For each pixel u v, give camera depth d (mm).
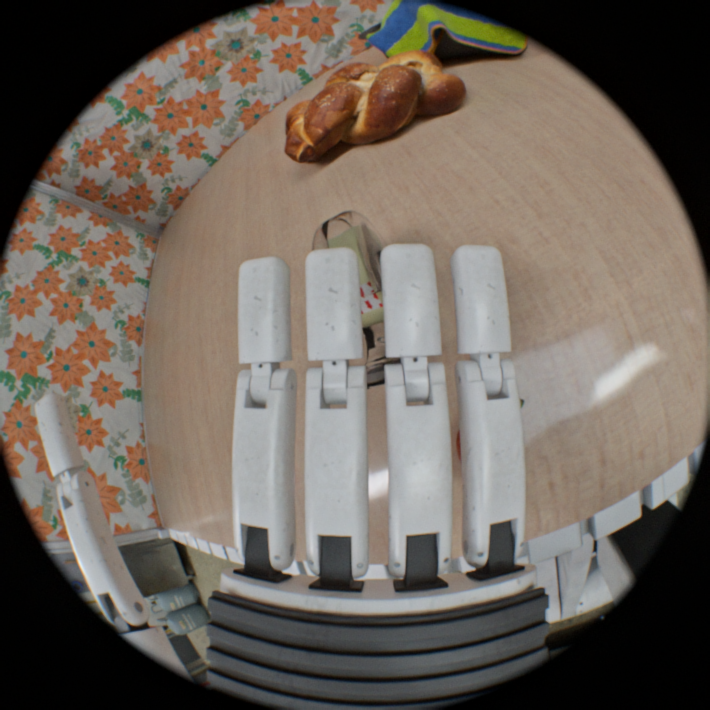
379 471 156
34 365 215
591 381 101
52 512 159
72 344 304
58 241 281
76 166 245
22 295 198
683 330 64
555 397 111
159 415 348
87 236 359
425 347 58
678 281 66
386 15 114
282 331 64
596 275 103
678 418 61
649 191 72
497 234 139
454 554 120
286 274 67
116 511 273
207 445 257
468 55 156
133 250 491
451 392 142
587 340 104
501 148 140
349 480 52
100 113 181
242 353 63
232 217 316
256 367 65
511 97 133
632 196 83
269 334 62
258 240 264
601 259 101
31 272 218
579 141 103
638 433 78
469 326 58
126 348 424
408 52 140
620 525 70
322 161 238
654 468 66
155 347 397
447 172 162
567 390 108
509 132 136
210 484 247
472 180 151
